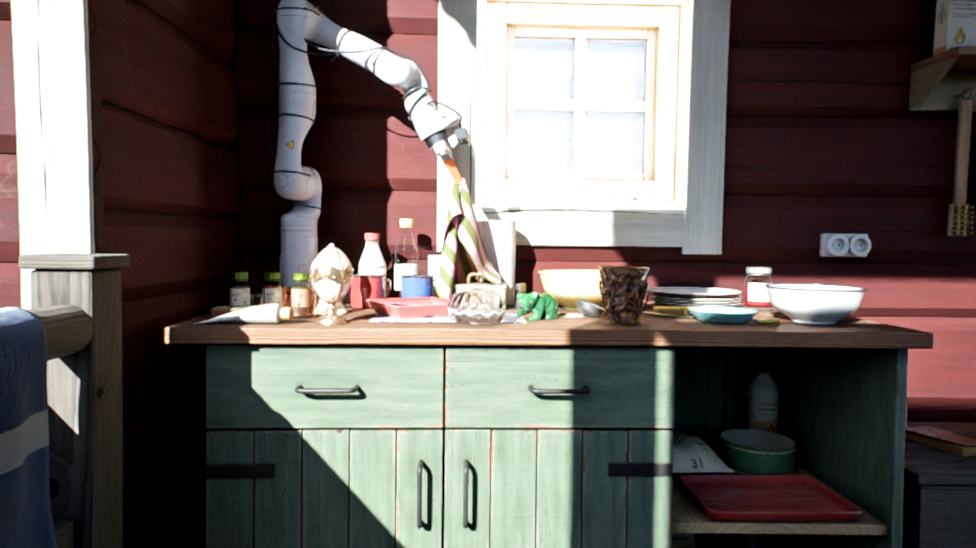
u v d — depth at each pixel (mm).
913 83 1931
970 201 1992
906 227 1970
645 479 1372
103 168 1208
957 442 1640
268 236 1823
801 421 1794
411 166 1905
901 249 1973
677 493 1582
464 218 1661
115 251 1250
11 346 858
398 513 1355
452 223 1670
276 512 1345
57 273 1037
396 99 1895
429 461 1352
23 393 877
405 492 1354
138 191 1332
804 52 1933
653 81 1960
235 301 1543
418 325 1360
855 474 1550
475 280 1779
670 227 1927
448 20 1870
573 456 1364
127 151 1290
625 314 1406
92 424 1052
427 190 1932
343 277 1342
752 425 1893
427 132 1652
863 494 1519
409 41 1887
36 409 910
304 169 1723
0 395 842
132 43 1308
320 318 1360
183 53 1533
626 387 1359
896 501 1417
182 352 1539
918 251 1977
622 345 1333
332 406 1337
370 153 1899
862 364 1523
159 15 1471
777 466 1685
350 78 1886
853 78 1943
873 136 1955
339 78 1885
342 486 1348
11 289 1181
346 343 1311
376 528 1355
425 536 1360
